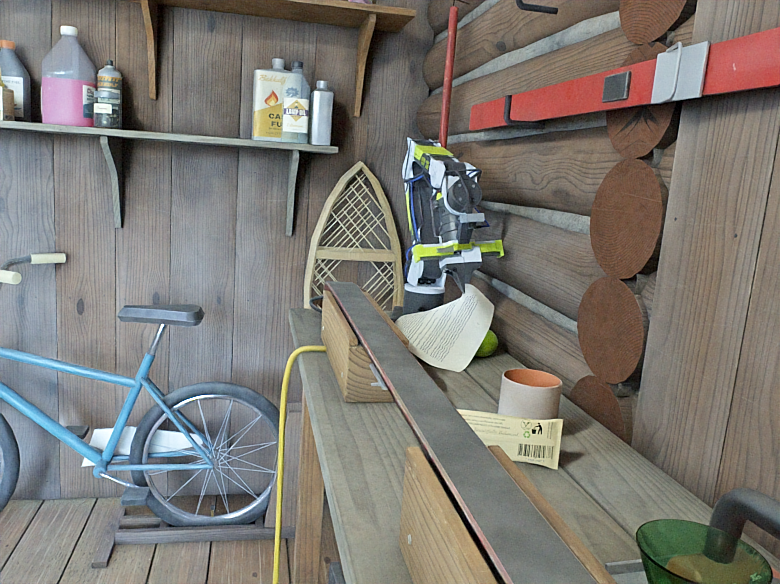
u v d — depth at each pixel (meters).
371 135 2.100
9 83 1.784
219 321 2.121
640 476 0.769
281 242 2.110
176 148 1.993
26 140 1.908
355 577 0.541
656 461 0.815
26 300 1.993
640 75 0.826
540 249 1.193
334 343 1.077
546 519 0.469
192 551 1.903
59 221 1.968
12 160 1.911
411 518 0.548
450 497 0.505
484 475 0.519
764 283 0.653
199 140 1.774
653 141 0.844
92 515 2.051
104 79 1.823
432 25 2.052
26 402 1.826
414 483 0.542
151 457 1.963
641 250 0.862
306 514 1.540
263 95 1.907
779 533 0.453
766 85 0.620
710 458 0.720
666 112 0.820
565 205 1.140
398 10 1.810
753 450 0.659
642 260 0.859
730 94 0.709
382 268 2.193
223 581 1.778
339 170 2.102
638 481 0.755
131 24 1.902
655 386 0.822
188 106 1.976
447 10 1.875
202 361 2.135
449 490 0.507
